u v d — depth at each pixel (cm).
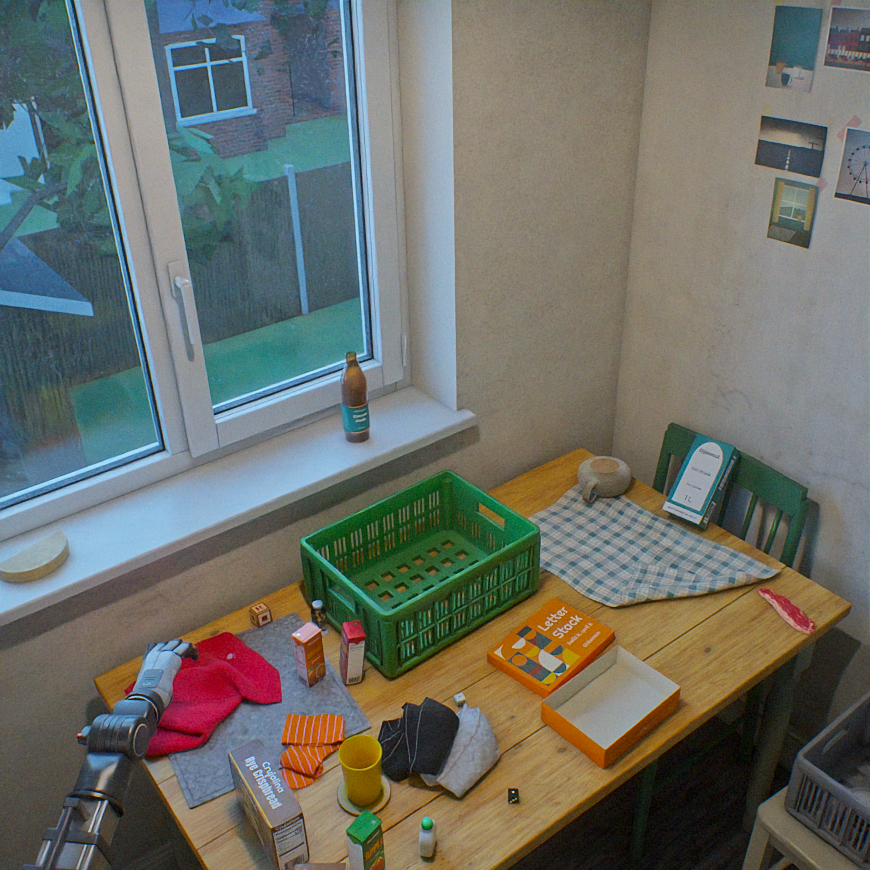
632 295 236.2
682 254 218.9
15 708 178.3
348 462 201.2
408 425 213.5
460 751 159.1
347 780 152.2
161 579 186.6
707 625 188.9
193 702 173.7
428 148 193.0
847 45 171.4
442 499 212.4
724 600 195.0
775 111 187.7
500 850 147.8
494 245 203.9
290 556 205.1
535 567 194.1
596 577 202.4
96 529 183.8
